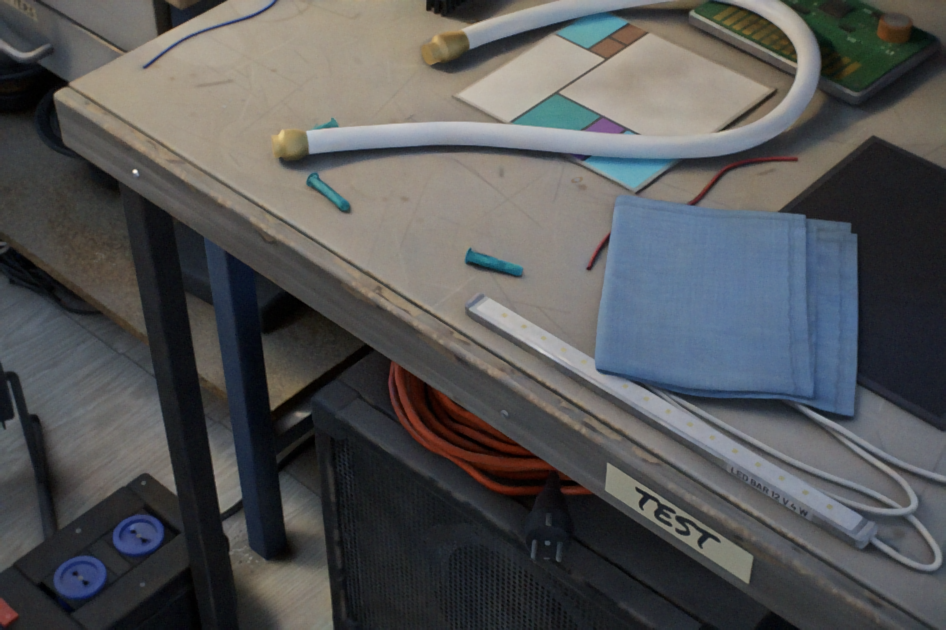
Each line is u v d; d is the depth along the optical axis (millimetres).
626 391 1024
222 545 1681
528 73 1299
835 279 1110
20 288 2323
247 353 1733
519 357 1062
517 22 1330
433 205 1179
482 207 1177
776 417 1021
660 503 994
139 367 2204
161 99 1278
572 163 1215
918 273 1117
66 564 1776
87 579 1767
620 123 1248
